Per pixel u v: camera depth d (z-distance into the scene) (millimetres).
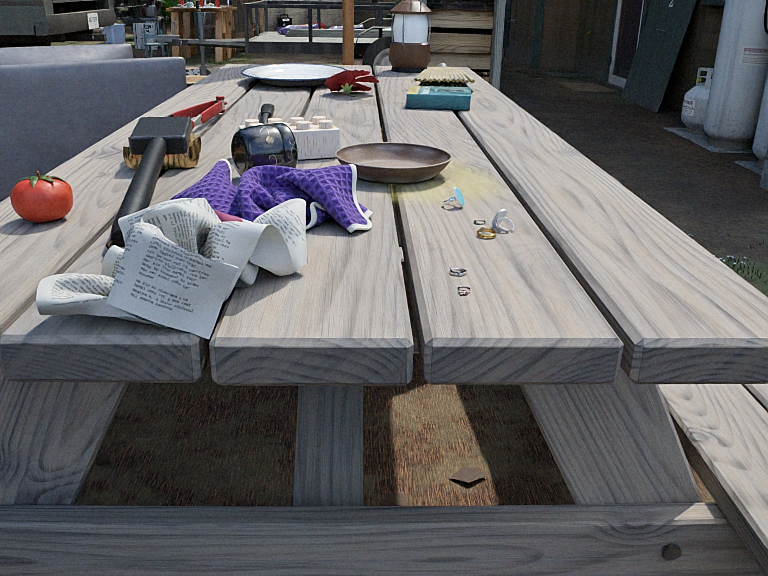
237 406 1783
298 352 496
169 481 1508
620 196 856
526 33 9819
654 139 5106
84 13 7161
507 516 849
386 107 1440
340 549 843
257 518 838
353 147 964
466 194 849
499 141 1145
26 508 842
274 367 500
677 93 6368
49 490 846
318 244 676
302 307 544
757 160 4550
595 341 506
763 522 787
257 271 580
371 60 6650
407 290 721
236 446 1629
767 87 4131
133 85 2432
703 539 855
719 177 4097
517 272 620
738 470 874
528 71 9107
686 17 6000
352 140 1127
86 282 510
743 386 1082
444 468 1569
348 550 844
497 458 1606
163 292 493
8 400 799
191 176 905
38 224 719
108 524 824
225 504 1445
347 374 504
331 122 996
